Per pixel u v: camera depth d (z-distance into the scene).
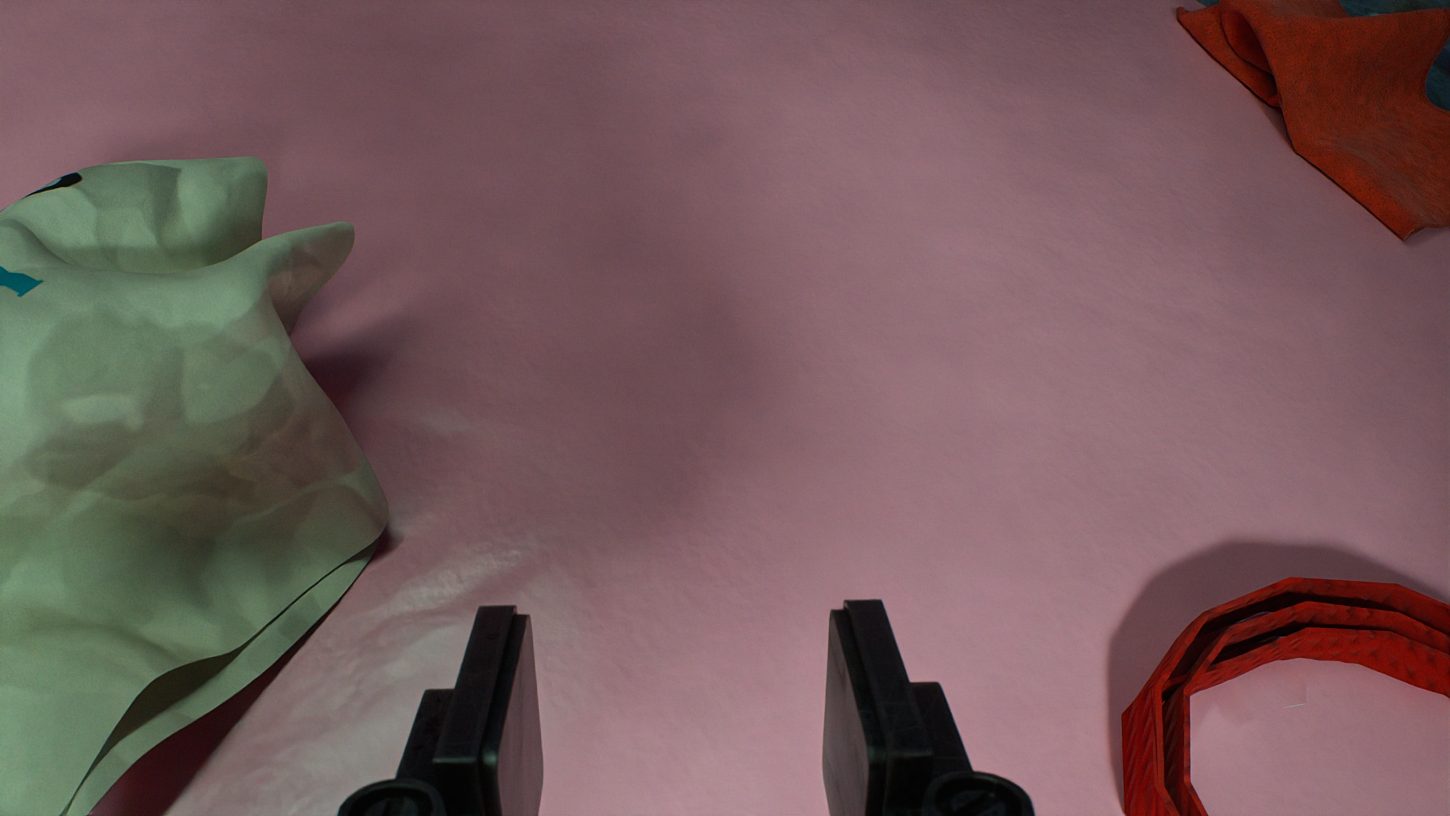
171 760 0.263
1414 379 0.378
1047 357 0.362
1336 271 0.403
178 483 0.262
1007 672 0.299
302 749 0.268
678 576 0.304
